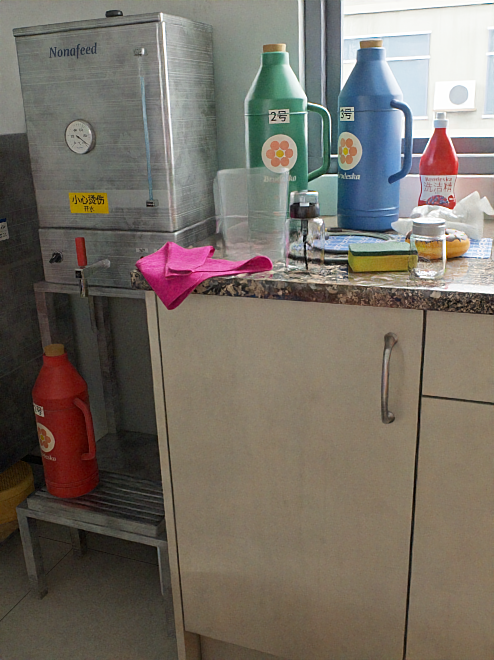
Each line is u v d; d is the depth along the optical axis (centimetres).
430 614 109.4
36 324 173.2
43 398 145.2
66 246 149.2
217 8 147.9
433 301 88.7
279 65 125.0
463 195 141.3
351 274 98.0
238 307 104.4
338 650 119.1
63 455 149.4
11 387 166.1
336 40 148.1
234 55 149.9
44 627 154.8
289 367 104.5
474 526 101.3
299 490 111.2
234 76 151.4
